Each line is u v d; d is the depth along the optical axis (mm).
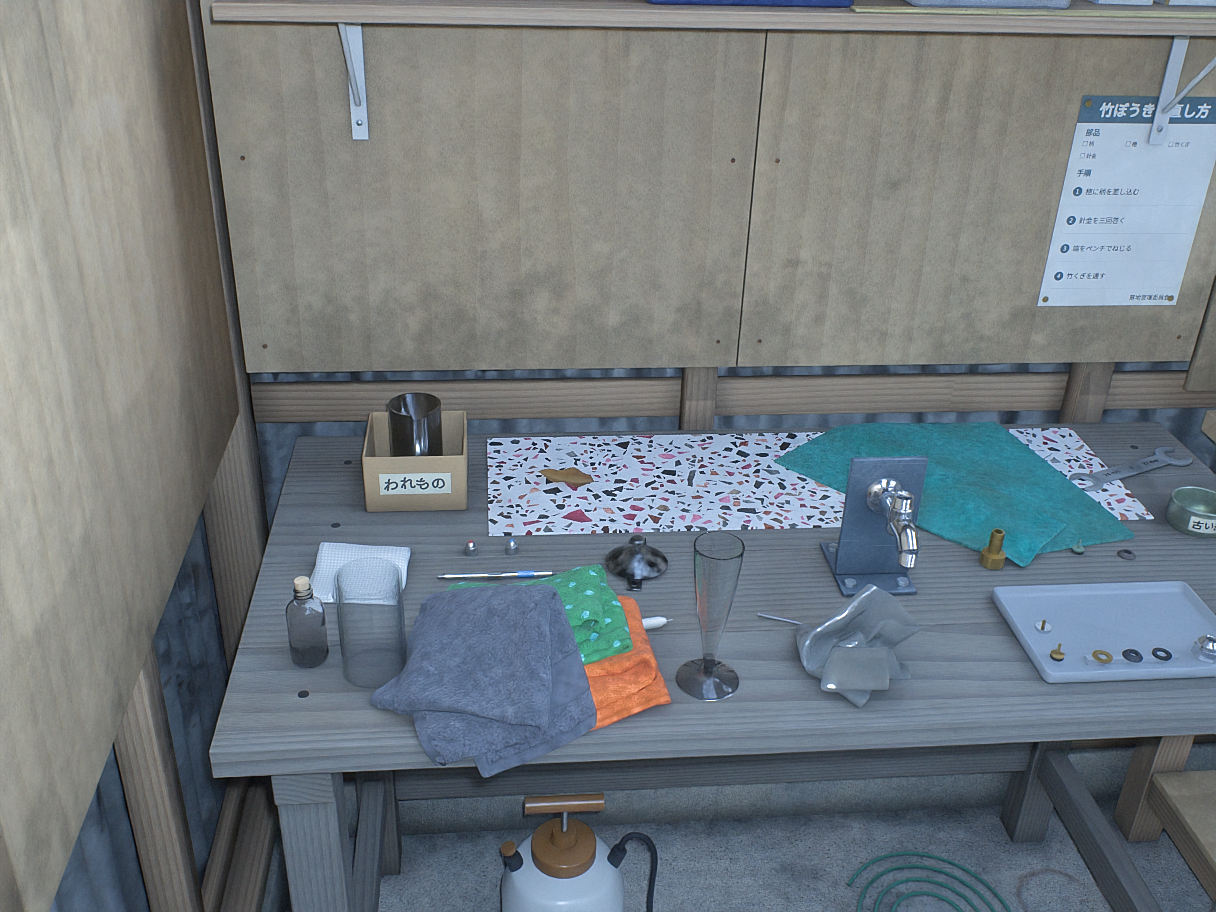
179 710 1630
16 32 894
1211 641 1330
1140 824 2132
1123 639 1349
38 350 926
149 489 1220
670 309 1679
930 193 1633
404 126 1523
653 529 1524
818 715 1227
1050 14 1318
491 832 2128
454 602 1271
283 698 1225
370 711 1212
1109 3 1413
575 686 1191
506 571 1423
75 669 994
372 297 1630
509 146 1548
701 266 1653
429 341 1669
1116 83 1583
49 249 953
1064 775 1985
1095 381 1814
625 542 1500
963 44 1540
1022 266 1698
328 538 1488
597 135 1552
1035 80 1571
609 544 1495
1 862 838
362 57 1472
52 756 939
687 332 1699
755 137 1573
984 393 1861
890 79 1552
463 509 1555
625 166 1575
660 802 2136
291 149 1524
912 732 1228
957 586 1438
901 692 1263
